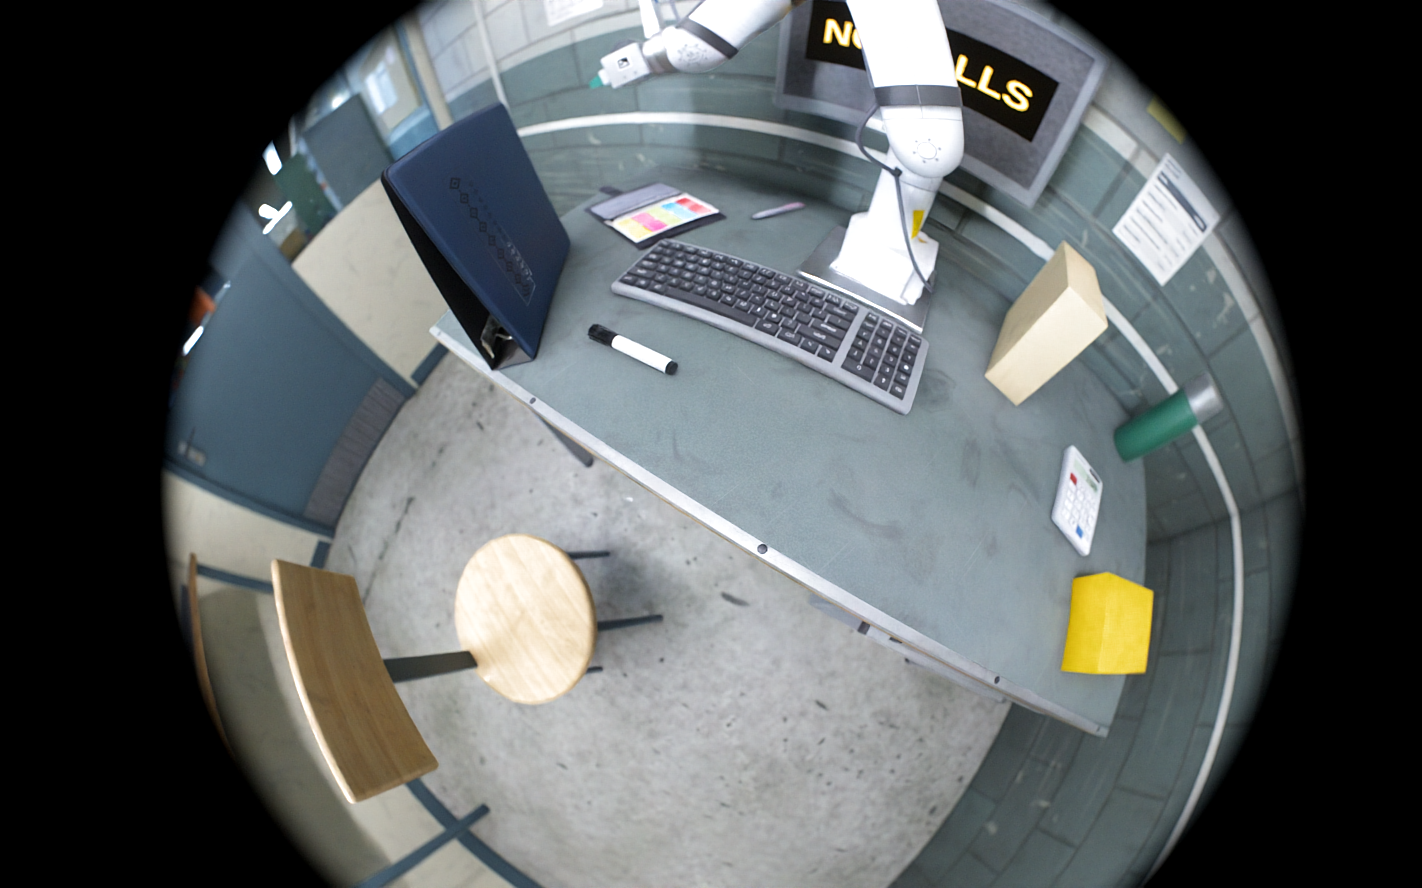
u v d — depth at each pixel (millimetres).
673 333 398
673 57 174
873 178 446
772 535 320
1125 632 214
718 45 155
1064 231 288
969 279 486
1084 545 306
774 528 322
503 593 517
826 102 293
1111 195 164
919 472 346
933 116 143
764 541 318
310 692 111
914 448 355
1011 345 339
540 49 272
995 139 208
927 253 368
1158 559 486
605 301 420
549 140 604
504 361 380
